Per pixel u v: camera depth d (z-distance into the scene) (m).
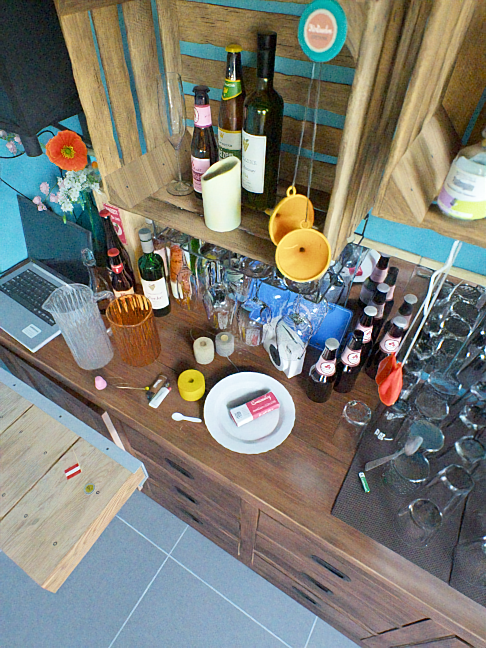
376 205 0.533
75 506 0.863
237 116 0.782
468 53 0.604
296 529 0.922
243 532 1.206
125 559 1.582
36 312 1.227
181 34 0.826
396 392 0.702
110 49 0.703
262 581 1.534
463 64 0.615
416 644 0.984
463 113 0.655
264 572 1.404
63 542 0.815
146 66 0.787
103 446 0.953
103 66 0.710
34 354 1.138
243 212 0.819
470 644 0.801
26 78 0.750
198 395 1.026
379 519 0.837
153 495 1.611
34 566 0.786
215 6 0.755
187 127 0.969
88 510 0.858
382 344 1.004
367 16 0.407
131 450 1.305
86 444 0.961
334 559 0.913
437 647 0.909
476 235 0.497
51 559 0.794
